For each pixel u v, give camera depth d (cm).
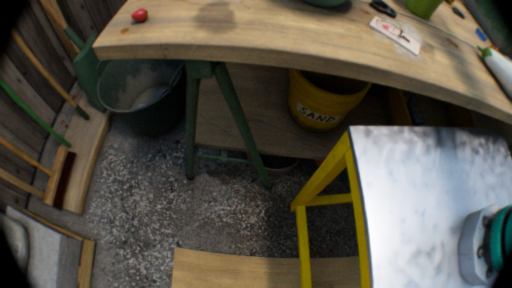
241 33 32.5
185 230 93.9
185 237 92.6
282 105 88.0
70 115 115.3
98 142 104.2
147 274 83.2
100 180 99.8
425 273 29.8
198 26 33.0
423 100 94.8
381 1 40.7
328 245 93.8
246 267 88.0
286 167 101.9
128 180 101.1
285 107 87.6
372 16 38.2
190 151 75.3
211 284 83.6
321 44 32.5
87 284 72.4
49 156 102.1
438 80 31.9
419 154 40.2
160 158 107.8
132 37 31.8
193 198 100.5
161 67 115.2
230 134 81.4
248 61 34.1
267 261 89.6
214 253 89.8
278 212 99.8
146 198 98.5
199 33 32.2
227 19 34.0
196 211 98.1
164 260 87.0
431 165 39.3
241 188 104.0
